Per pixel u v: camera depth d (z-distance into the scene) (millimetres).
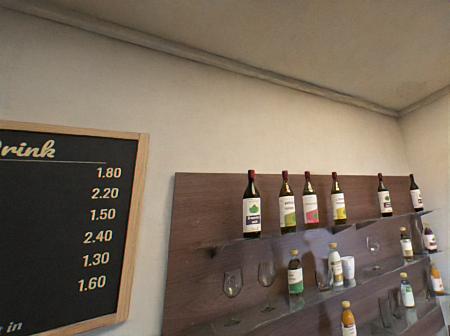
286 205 1075
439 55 1445
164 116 1018
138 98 978
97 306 721
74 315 689
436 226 1872
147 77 1024
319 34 1162
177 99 1073
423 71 1601
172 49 1087
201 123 1107
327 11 1035
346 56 1351
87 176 764
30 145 701
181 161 1006
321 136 1567
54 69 844
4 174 661
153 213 893
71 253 709
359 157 1743
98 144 796
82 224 735
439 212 1861
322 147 1542
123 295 755
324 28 1128
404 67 1527
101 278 738
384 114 2149
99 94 902
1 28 793
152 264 846
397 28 1183
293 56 1298
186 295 861
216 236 980
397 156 2068
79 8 891
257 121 1298
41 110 792
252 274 1021
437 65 1549
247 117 1267
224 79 1252
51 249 687
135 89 982
